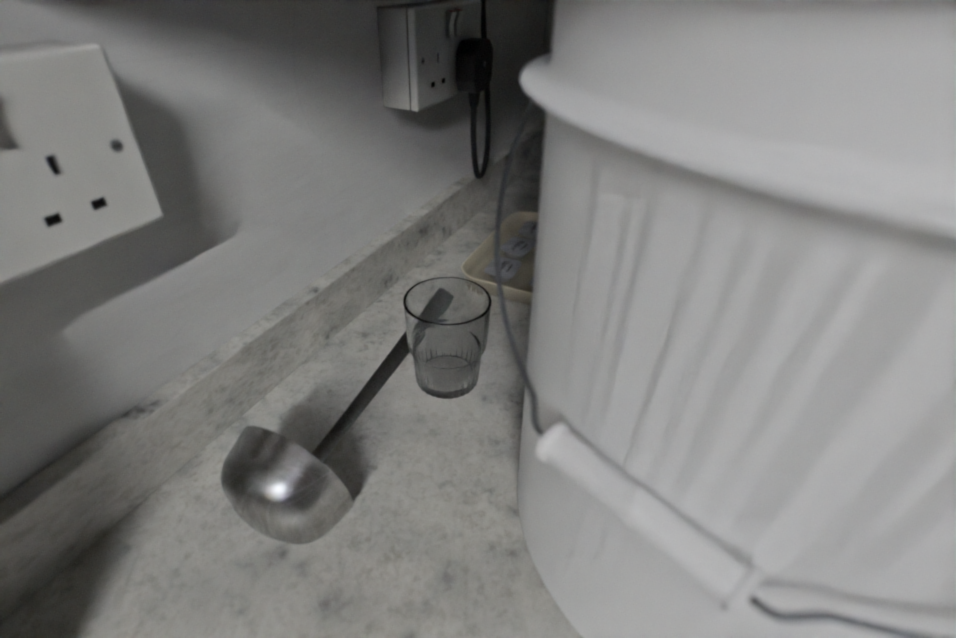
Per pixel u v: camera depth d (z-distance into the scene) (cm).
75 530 30.6
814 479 13.5
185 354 36.6
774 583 16.4
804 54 9.6
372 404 42.3
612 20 13.3
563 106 15.1
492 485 35.8
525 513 31.2
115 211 25.3
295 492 27.5
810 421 12.8
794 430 13.2
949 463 11.4
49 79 21.3
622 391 17.4
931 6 8.1
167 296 34.0
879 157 9.4
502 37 70.0
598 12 13.9
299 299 44.5
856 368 11.4
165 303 34.0
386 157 52.7
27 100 20.9
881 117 9.1
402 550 31.8
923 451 11.6
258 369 41.2
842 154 9.8
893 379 11.1
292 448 28.2
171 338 35.2
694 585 18.9
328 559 31.3
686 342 14.3
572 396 20.6
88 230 24.4
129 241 30.5
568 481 23.1
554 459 19.5
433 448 38.5
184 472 36.6
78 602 29.1
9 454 27.8
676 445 16.3
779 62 9.9
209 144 33.6
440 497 35.0
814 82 9.6
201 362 37.4
